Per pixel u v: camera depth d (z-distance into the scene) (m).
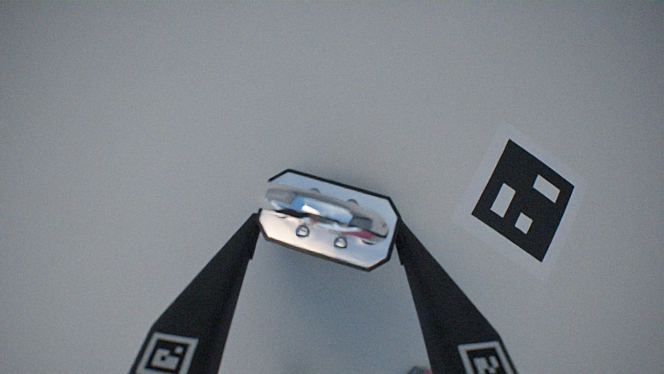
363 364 0.162
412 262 0.121
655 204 0.161
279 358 0.166
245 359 0.167
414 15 0.203
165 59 0.214
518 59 0.191
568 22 0.194
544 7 0.198
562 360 0.150
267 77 0.201
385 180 0.182
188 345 0.073
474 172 0.178
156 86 0.209
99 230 0.191
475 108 0.186
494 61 0.192
